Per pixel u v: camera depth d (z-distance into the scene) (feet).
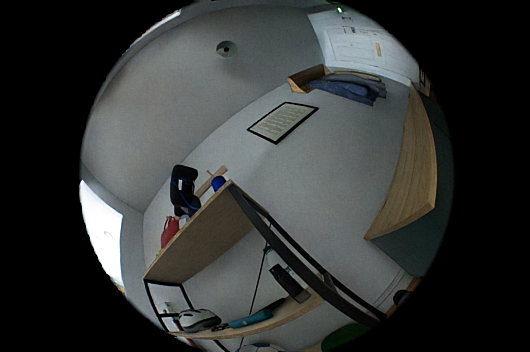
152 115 3.012
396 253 0.631
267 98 5.074
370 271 0.903
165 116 3.426
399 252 0.574
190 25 1.405
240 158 3.185
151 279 0.961
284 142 2.905
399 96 2.236
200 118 4.451
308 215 1.795
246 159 3.069
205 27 1.880
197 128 4.594
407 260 0.443
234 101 4.943
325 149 2.349
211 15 1.434
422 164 0.381
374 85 2.381
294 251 1.559
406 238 0.445
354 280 0.945
